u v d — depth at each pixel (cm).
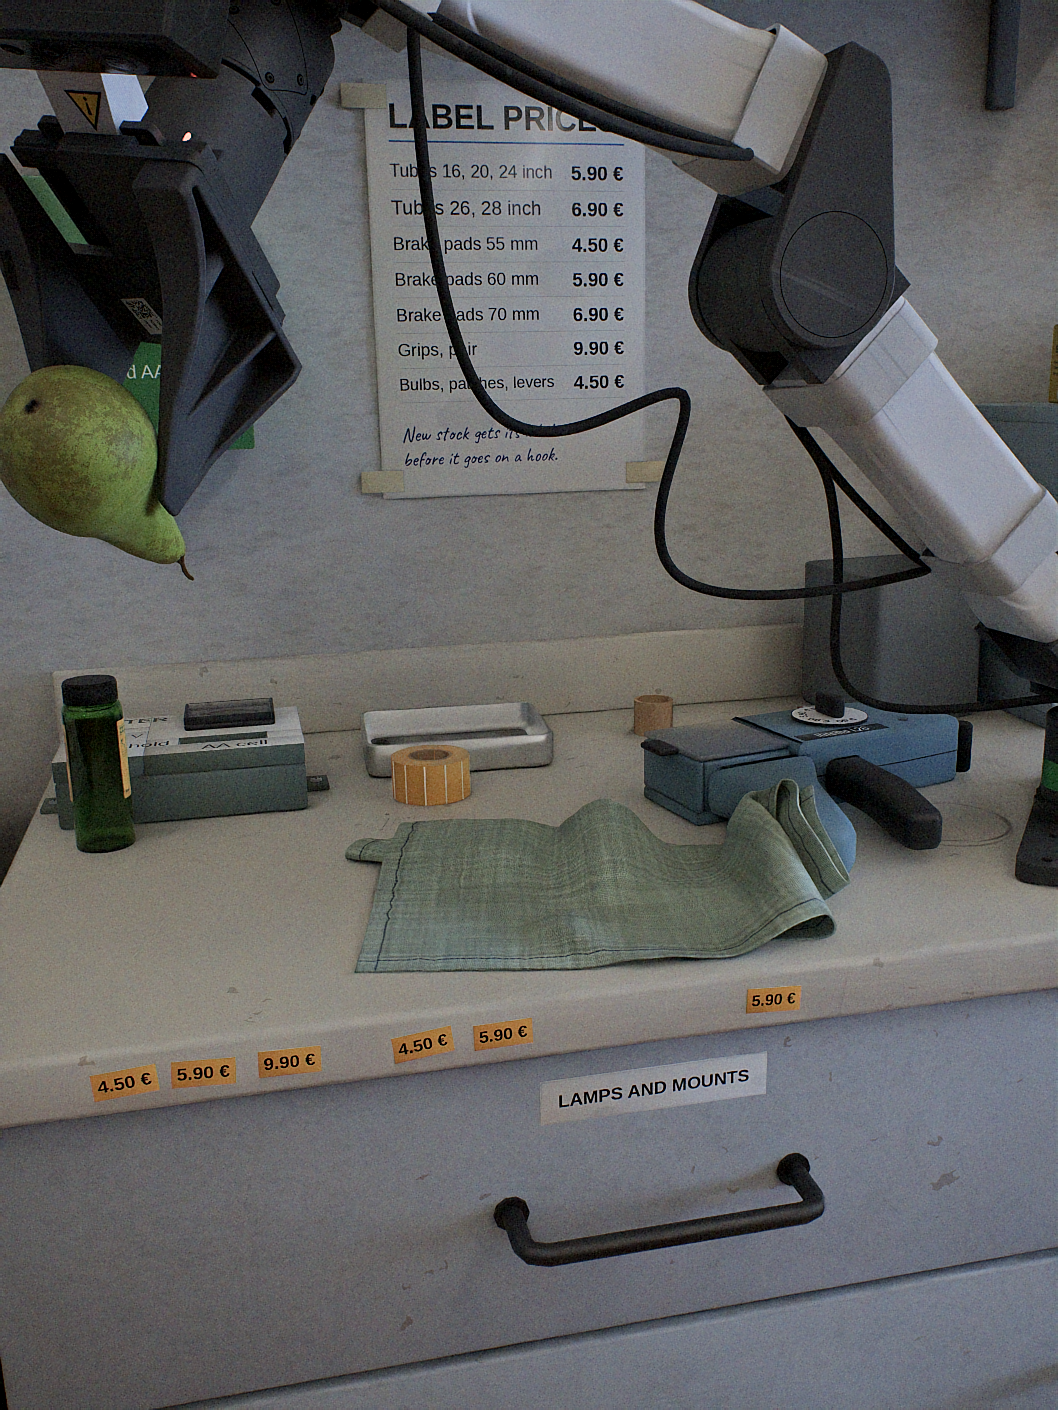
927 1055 63.3
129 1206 56.0
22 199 47.1
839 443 65.6
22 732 97.9
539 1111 59.3
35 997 57.3
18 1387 56.9
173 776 79.7
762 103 55.9
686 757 77.7
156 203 44.0
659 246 99.8
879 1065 62.9
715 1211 62.8
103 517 47.3
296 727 84.6
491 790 85.1
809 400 63.4
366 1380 60.9
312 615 100.6
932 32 100.6
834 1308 65.7
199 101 48.7
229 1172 56.7
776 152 56.5
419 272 96.2
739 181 59.1
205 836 77.6
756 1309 65.0
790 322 57.6
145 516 49.9
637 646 104.3
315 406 97.1
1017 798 81.1
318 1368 60.0
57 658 97.2
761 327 59.9
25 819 99.5
